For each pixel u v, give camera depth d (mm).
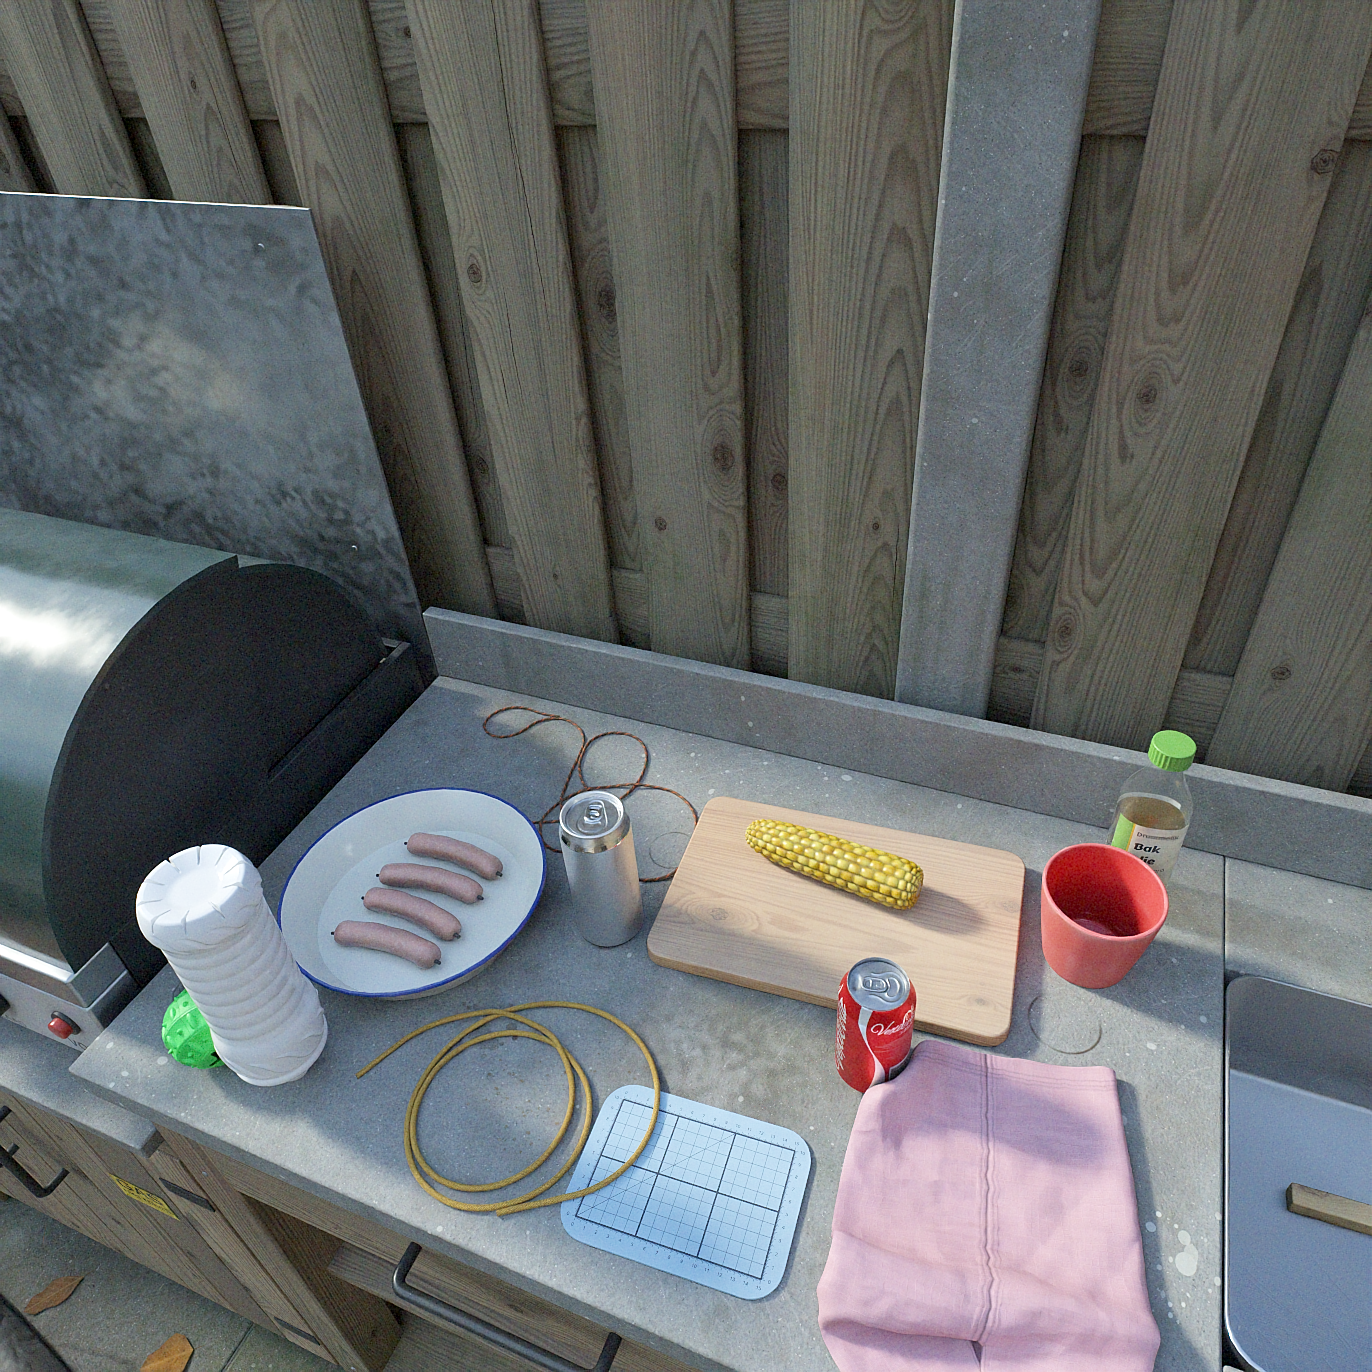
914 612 1055
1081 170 809
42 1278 1647
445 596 1358
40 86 1108
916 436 965
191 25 995
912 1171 795
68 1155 1269
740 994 935
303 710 1151
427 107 953
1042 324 837
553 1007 935
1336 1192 908
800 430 1008
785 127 860
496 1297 910
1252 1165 931
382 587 1285
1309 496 862
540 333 1055
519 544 1248
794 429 1009
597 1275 753
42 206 1116
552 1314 875
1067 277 860
